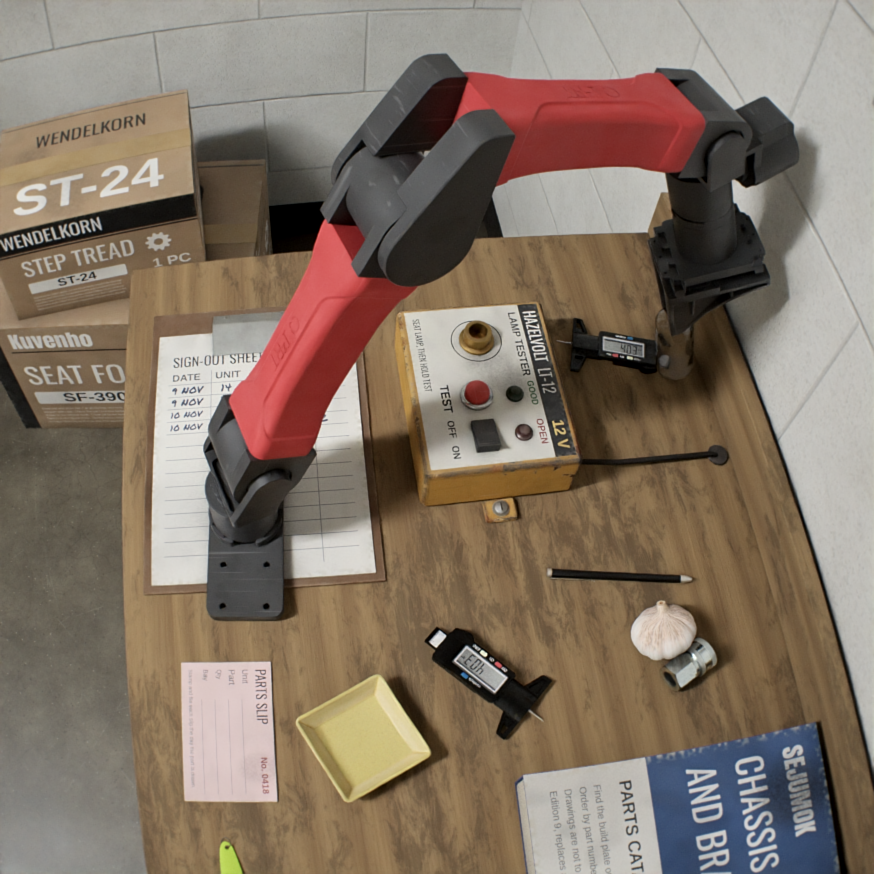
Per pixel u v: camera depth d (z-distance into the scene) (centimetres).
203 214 158.9
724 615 82.4
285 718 74.3
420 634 79.4
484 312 90.5
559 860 65.7
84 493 165.1
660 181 108.1
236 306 96.3
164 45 150.1
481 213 54.6
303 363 63.1
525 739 75.1
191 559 80.5
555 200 153.3
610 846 66.5
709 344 93.9
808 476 80.8
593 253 104.6
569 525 86.2
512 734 75.2
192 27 148.1
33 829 130.3
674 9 94.8
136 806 135.7
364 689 74.9
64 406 165.0
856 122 64.8
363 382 92.1
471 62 167.8
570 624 81.0
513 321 90.3
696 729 76.4
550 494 87.7
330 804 70.7
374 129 55.0
